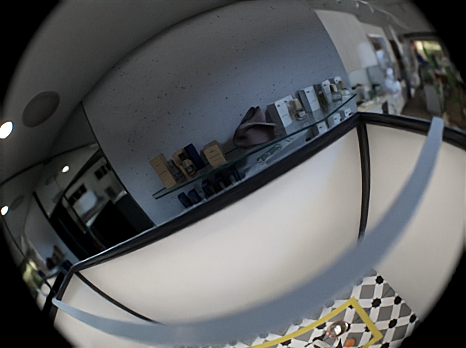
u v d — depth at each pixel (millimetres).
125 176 731
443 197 113
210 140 748
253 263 496
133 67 558
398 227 82
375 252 84
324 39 630
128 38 412
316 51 657
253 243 460
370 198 496
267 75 682
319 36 621
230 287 529
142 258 407
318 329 421
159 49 554
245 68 657
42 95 198
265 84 696
